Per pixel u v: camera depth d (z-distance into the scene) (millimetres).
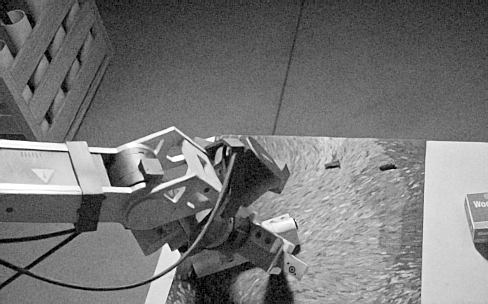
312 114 2144
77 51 2208
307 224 954
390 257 898
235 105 2226
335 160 1023
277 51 2373
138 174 669
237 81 2302
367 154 1019
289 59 2334
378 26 2376
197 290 911
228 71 2344
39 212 625
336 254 914
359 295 868
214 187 689
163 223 693
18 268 601
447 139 1990
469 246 891
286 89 2238
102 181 658
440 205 941
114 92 2365
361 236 927
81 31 2229
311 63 2303
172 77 2369
